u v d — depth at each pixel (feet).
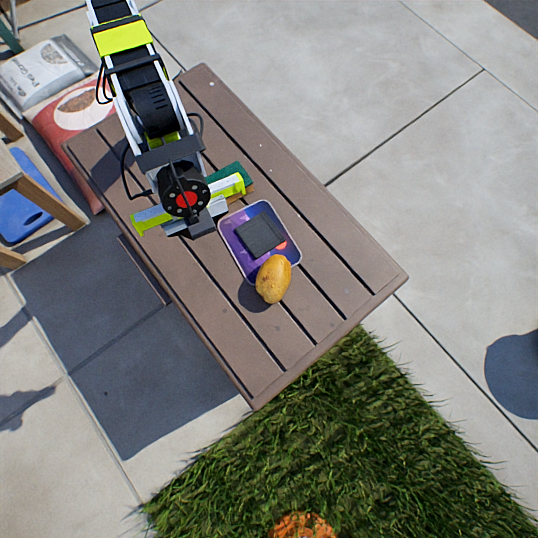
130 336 4.270
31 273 4.499
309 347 2.485
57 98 4.949
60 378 4.116
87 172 2.911
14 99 5.173
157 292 2.703
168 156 1.185
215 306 2.567
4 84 5.194
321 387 4.102
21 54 5.305
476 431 3.988
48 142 4.815
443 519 3.517
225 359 2.453
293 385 3.866
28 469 3.812
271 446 3.900
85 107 4.807
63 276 4.493
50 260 4.557
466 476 3.832
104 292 4.435
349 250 2.717
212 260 2.677
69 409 4.004
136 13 1.493
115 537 3.630
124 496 3.744
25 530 3.640
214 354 2.491
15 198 4.702
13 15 5.387
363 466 3.674
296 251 2.694
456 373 4.184
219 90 3.187
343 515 3.703
